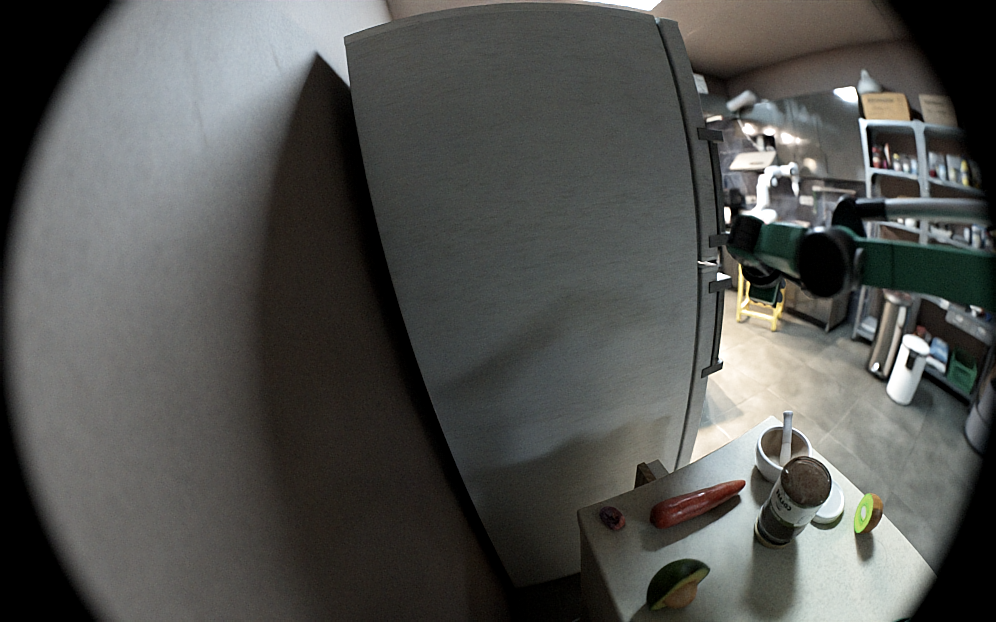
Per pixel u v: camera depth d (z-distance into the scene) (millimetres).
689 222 500
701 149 452
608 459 677
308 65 273
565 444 635
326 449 238
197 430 104
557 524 751
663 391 628
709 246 521
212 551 78
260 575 101
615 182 460
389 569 256
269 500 142
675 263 525
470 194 441
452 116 395
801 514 170
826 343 1654
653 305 548
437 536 452
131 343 69
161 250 93
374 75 350
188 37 65
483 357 536
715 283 550
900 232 911
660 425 667
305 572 140
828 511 186
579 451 650
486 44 355
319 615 126
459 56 359
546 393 580
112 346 57
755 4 807
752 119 2100
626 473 711
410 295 481
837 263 113
